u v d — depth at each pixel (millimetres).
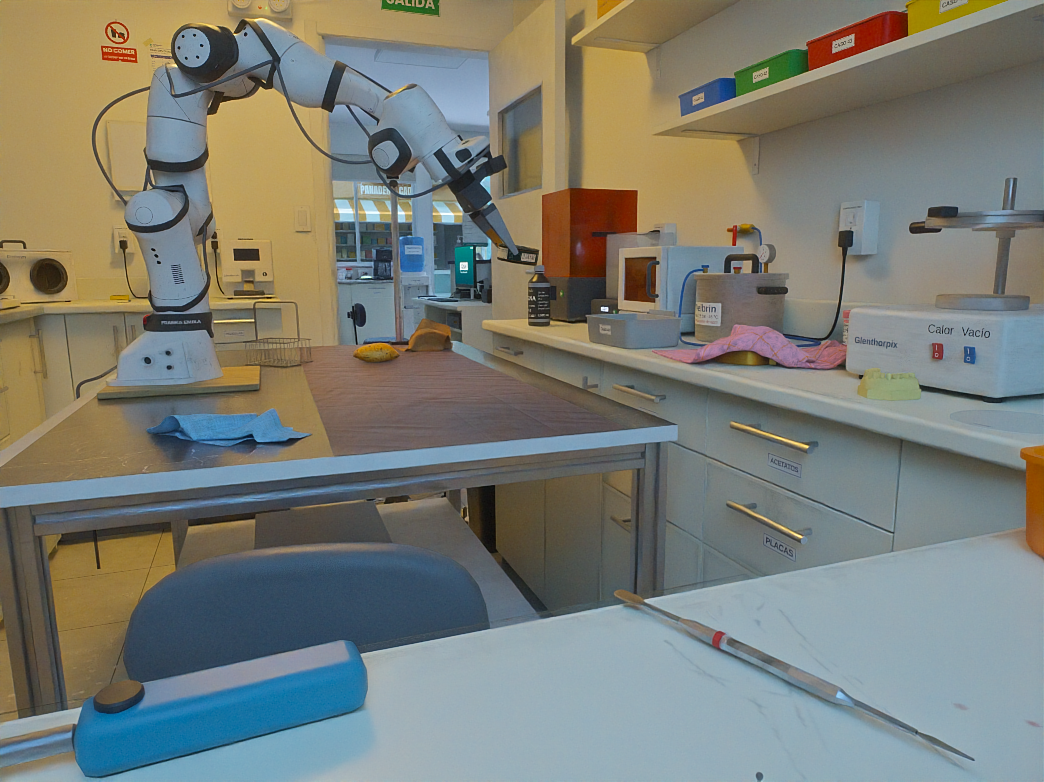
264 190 3207
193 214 1451
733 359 1244
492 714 277
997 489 756
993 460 722
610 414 1191
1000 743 259
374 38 3254
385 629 678
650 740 262
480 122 7311
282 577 660
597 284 2183
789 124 1733
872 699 285
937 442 781
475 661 315
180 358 1467
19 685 865
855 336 1065
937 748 256
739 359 1236
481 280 5913
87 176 2962
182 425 1018
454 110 6743
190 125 1416
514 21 3456
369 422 1139
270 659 277
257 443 1010
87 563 2513
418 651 323
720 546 1233
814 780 241
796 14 1717
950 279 1384
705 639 324
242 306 2718
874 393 919
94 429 1106
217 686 259
